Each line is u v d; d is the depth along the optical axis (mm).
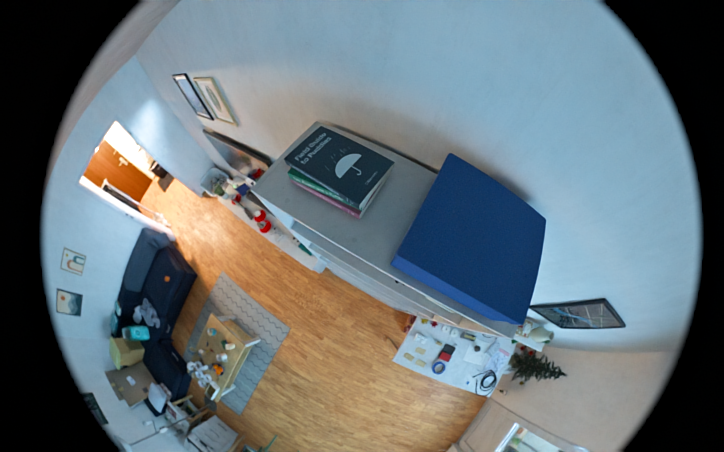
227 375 1406
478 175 385
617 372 424
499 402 1528
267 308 2096
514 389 1478
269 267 2251
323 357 1968
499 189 379
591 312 501
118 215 1080
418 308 974
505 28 132
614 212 217
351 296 2210
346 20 229
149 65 472
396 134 478
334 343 2030
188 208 2427
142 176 2242
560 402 804
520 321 293
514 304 303
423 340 1385
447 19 167
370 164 417
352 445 1570
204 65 452
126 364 823
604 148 161
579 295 514
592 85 105
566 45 88
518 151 316
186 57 403
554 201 341
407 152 518
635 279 230
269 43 322
